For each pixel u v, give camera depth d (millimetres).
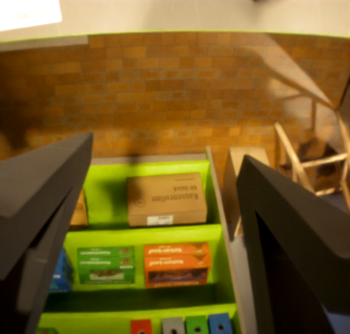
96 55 1536
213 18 420
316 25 432
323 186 2310
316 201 91
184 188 1884
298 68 1662
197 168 1932
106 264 1665
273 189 96
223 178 2154
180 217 1830
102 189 1984
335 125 1938
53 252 93
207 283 1926
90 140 113
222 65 1626
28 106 1684
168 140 1920
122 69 1598
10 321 79
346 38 1554
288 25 431
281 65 1645
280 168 2098
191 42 1533
